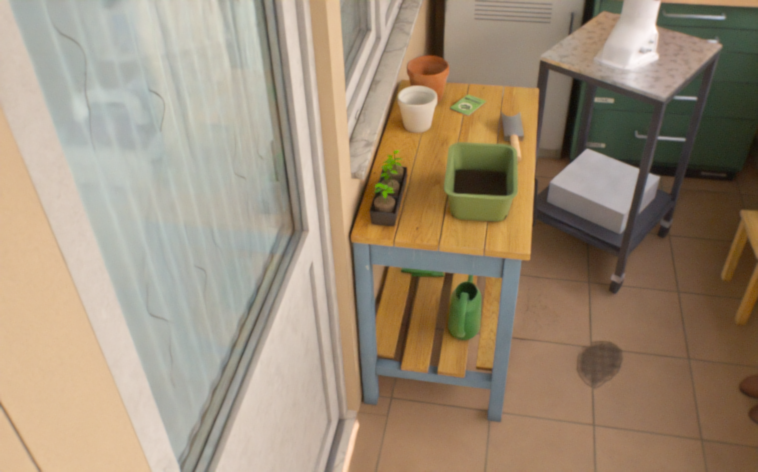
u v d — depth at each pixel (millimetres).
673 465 2351
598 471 2343
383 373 2445
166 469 1140
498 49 3265
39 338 699
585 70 2493
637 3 2429
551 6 3098
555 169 3543
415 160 2302
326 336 2180
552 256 3091
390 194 2099
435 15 3650
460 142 2192
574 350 2712
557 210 2972
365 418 2519
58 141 790
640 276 2987
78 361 769
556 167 3554
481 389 2594
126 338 981
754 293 2667
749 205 3298
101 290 906
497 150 2180
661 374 2619
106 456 847
